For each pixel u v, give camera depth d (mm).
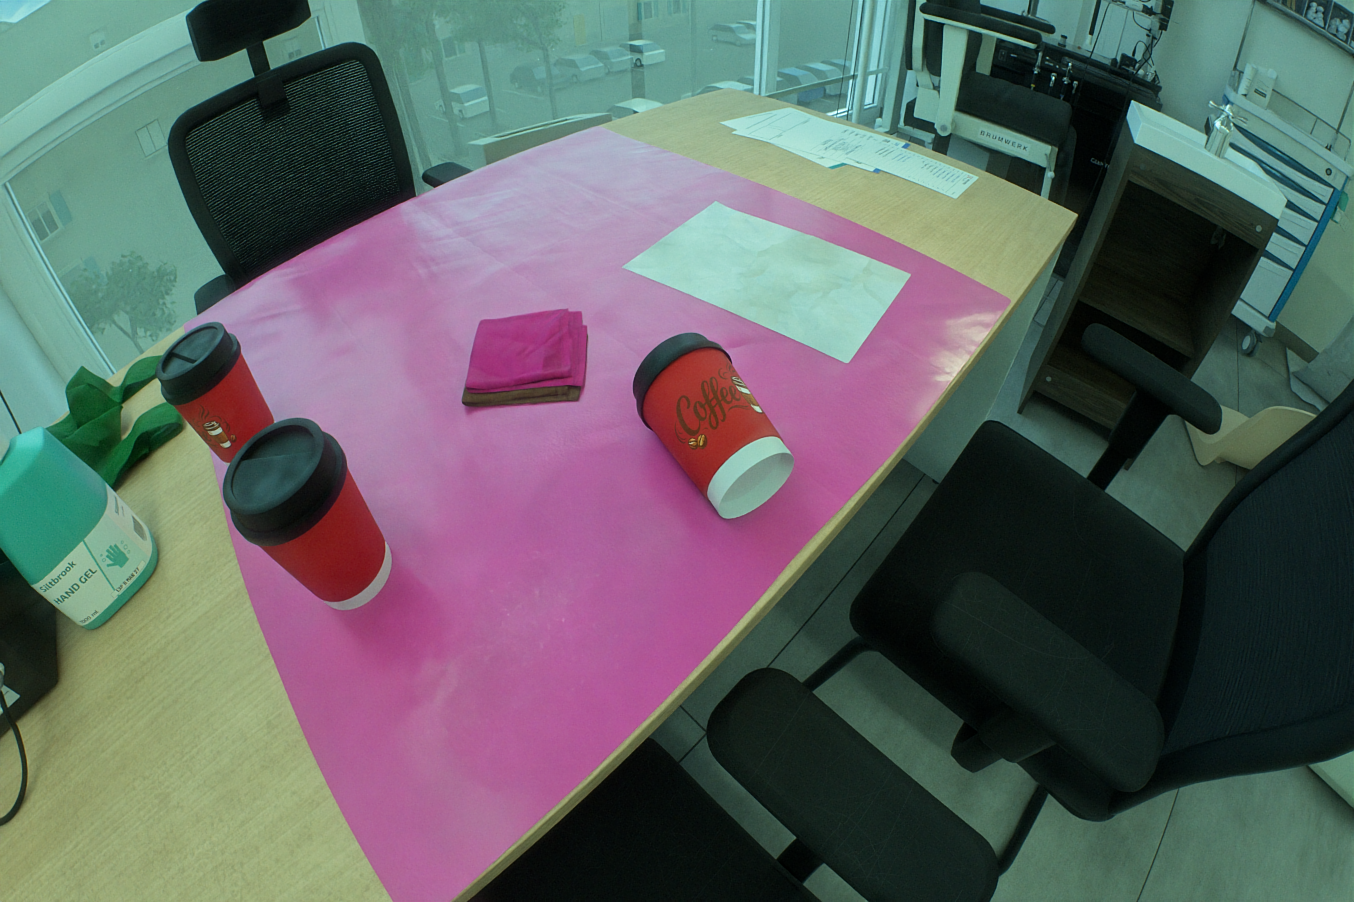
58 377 970
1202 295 1114
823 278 627
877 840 333
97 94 712
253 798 275
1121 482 1338
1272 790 725
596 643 354
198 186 888
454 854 267
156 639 341
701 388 394
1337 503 371
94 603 330
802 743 384
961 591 457
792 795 359
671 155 894
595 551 400
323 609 368
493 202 797
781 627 1135
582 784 297
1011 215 769
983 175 876
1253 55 1339
